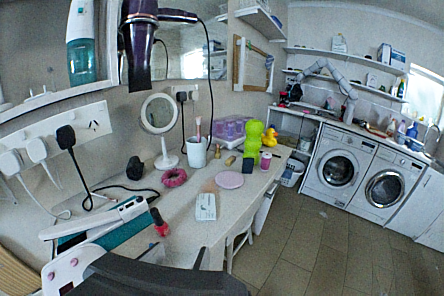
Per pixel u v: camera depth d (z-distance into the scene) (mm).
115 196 350
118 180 417
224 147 638
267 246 971
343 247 821
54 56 156
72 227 172
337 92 1254
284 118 1881
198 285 58
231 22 599
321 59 887
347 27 797
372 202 890
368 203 954
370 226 915
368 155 868
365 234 858
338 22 831
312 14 965
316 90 1425
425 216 436
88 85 174
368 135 801
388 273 446
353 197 1068
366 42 741
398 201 688
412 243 518
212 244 255
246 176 461
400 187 657
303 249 899
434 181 365
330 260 756
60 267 95
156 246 121
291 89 1279
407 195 625
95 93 207
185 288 55
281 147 671
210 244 255
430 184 401
